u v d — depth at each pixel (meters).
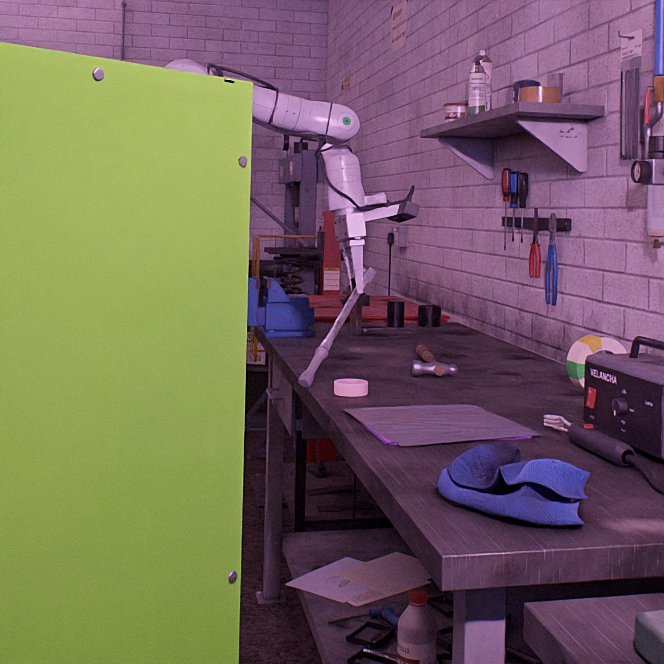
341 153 1.976
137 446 0.656
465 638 1.130
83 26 6.059
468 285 3.361
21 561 0.591
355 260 1.924
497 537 1.136
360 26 5.326
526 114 2.370
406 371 2.304
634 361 1.635
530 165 2.824
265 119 1.910
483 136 3.074
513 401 1.966
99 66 0.628
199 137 0.693
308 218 4.962
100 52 6.082
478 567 1.080
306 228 4.960
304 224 4.958
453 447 1.567
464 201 3.429
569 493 1.207
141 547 0.659
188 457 0.690
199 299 0.695
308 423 2.646
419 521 1.188
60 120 0.607
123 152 0.643
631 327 2.199
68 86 0.611
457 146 3.102
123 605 0.649
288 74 6.348
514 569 1.090
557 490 1.196
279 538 3.133
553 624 0.993
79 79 0.617
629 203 2.223
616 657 0.922
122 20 6.033
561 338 2.578
